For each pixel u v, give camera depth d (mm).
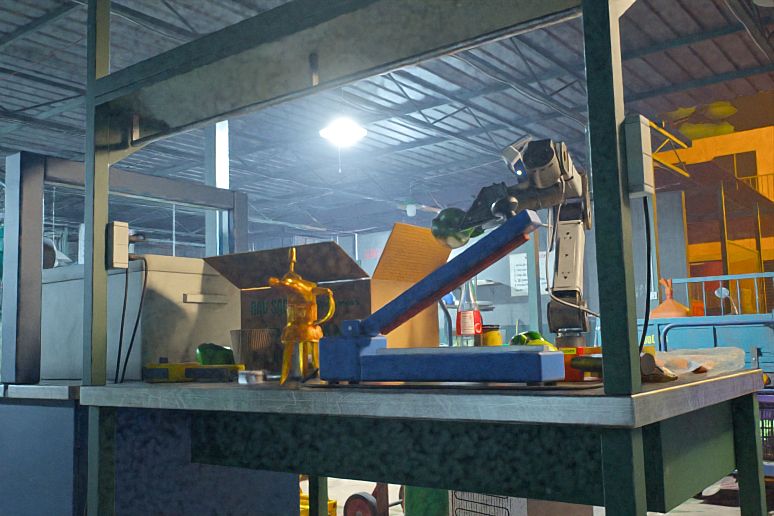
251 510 2027
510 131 8503
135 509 1750
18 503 1763
